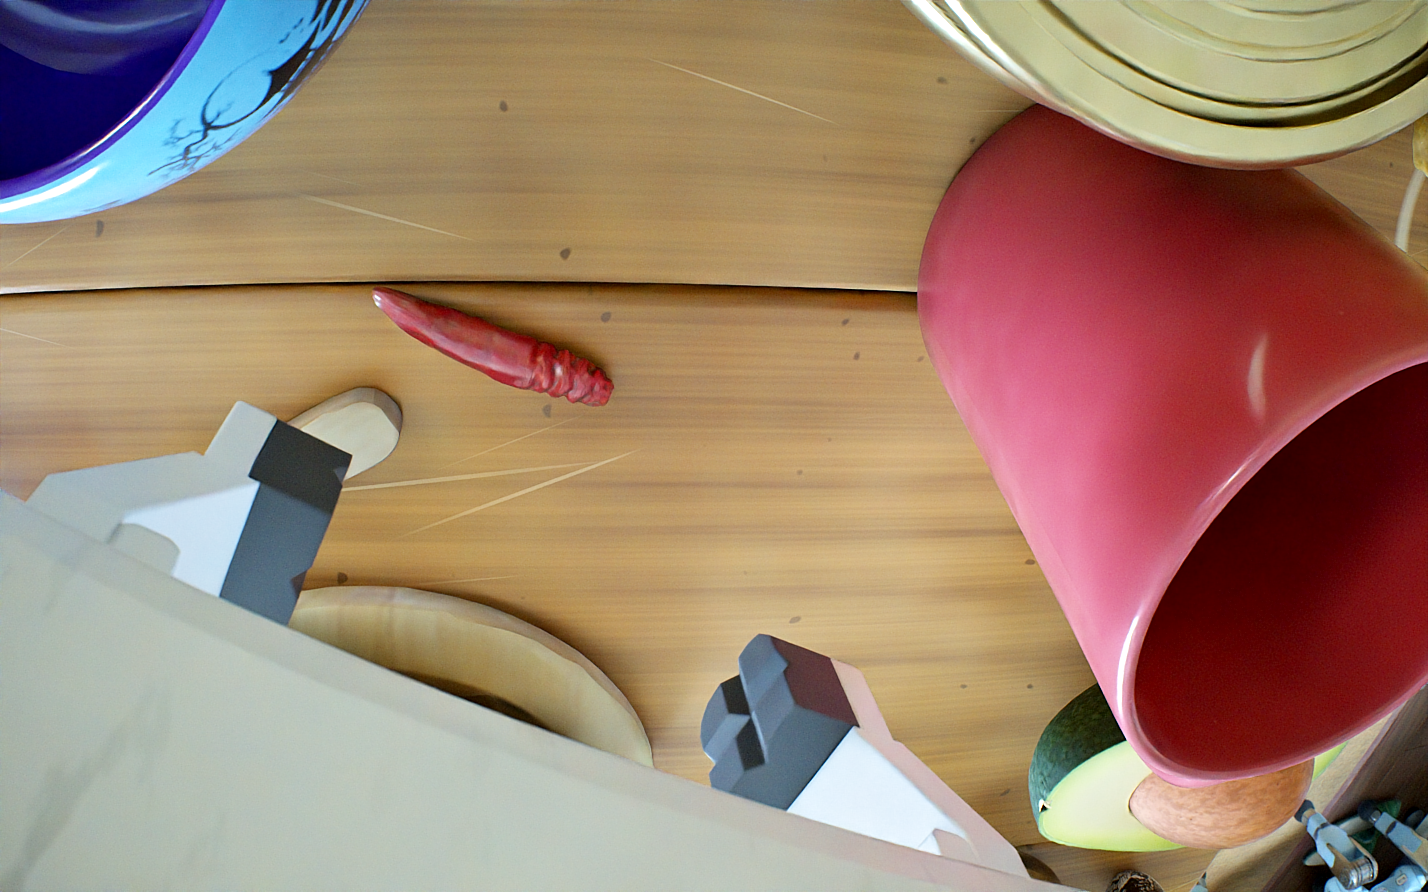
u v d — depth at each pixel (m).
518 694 0.234
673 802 0.074
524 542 0.225
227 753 0.054
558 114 0.173
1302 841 1.864
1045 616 0.261
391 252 0.183
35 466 0.198
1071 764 0.234
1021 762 0.297
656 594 0.238
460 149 0.174
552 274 0.190
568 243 0.187
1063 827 0.248
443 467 0.212
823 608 0.248
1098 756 0.231
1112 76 0.098
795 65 0.173
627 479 0.219
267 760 0.055
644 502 0.223
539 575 0.231
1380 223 0.204
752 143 0.180
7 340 0.180
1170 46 0.096
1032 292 0.154
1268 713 0.155
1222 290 0.123
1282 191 0.135
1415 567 0.151
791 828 0.079
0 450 0.194
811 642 0.254
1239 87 0.099
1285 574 0.174
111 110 0.143
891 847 0.084
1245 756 0.148
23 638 0.050
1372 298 0.110
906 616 0.253
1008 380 0.157
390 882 0.053
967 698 0.275
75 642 0.053
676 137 0.178
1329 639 0.160
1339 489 0.172
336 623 0.216
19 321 0.178
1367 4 0.094
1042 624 0.262
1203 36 0.095
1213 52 0.096
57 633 0.052
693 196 0.185
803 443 0.219
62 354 0.184
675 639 0.248
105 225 0.171
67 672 0.051
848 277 0.198
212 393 0.195
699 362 0.205
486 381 0.202
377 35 0.160
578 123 0.174
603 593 0.236
